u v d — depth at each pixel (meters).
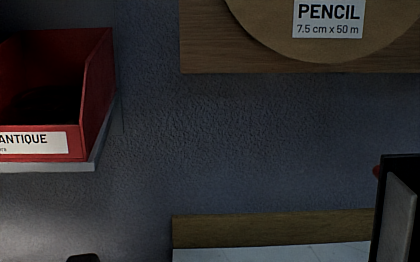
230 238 0.746
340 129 0.698
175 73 0.653
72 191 0.727
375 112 0.688
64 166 0.458
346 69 0.627
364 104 0.682
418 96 0.680
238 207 0.750
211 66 0.619
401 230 0.417
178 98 0.668
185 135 0.693
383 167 0.453
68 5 0.587
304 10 0.493
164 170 0.717
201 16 0.590
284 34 0.504
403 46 0.615
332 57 0.516
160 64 0.646
